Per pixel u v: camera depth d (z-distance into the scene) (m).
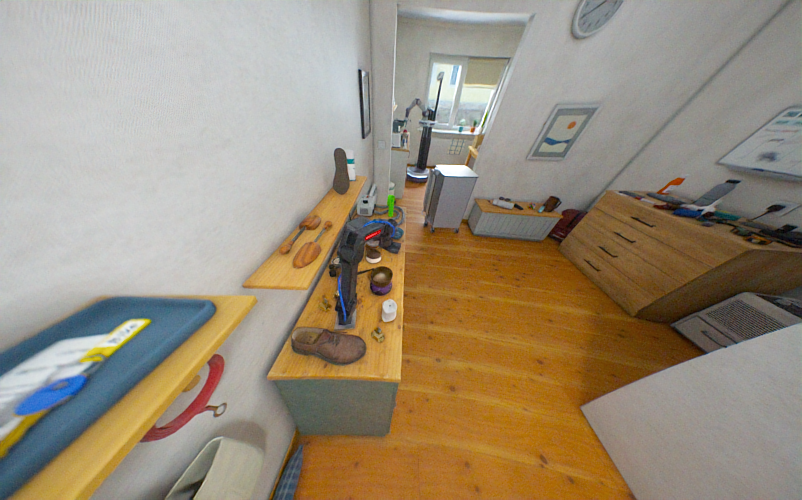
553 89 2.245
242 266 0.591
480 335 1.710
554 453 1.282
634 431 1.211
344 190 1.111
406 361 1.493
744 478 0.948
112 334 0.308
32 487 0.229
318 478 1.115
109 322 0.324
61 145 0.321
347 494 1.089
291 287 0.602
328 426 1.131
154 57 0.403
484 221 2.742
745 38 2.137
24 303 0.313
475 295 2.030
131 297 0.332
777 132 1.907
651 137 2.517
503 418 1.344
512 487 1.168
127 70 0.374
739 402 0.938
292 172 0.778
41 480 0.231
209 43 0.490
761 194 1.913
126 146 0.369
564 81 2.214
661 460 1.133
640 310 2.018
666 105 2.360
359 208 1.633
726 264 1.668
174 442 0.525
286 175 0.742
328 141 1.102
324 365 0.791
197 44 0.467
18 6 0.304
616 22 2.026
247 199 0.581
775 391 0.881
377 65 2.148
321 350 0.778
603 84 2.241
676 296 1.882
